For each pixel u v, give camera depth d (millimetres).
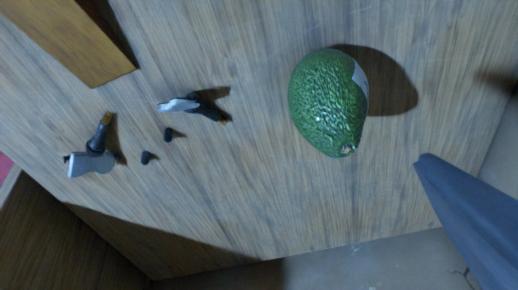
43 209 420
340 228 507
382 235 533
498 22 278
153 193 412
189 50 277
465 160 409
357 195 447
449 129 367
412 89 323
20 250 377
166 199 423
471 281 507
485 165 420
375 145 378
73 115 316
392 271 544
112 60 270
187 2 248
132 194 411
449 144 386
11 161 466
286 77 303
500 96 338
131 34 263
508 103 352
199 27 263
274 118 338
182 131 341
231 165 385
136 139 345
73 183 388
